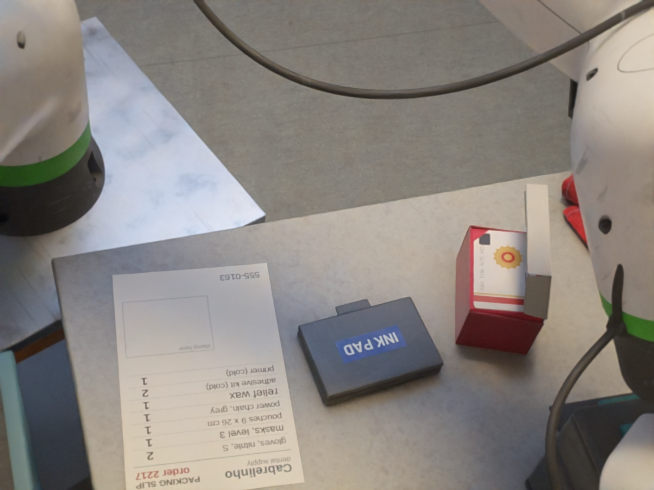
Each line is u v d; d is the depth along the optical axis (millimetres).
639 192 496
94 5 2423
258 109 2297
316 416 869
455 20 2550
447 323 941
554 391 913
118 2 2439
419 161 2264
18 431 746
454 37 2513
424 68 2438
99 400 854
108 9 2421
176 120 1131
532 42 621
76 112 948
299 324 921
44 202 997
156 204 1060
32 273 993
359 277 959
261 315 920
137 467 822
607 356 941
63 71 892
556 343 943
